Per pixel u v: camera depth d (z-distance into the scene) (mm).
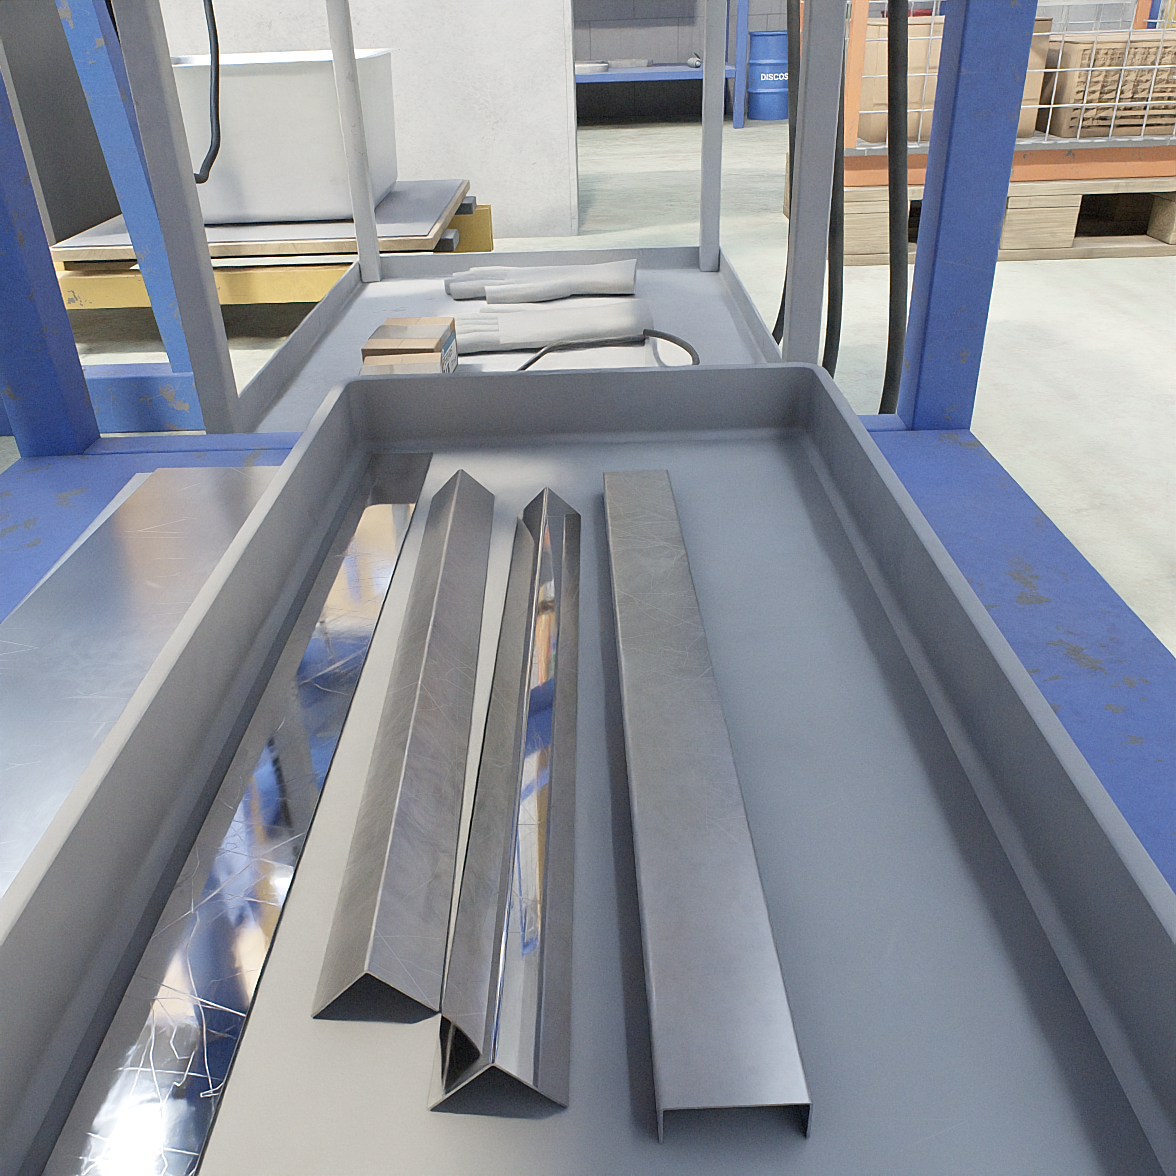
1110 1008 290
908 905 330
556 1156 262
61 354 689
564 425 684
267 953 321
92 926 316
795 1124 267
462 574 509
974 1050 284
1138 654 457
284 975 313
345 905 330
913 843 354
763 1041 272
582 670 452
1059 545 548
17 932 276
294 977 313
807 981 306
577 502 603
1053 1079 276
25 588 541
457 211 1993
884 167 2030
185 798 383
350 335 1208
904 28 779
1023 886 335
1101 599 498
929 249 653
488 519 581
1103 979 295
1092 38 2023
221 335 816
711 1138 265
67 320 698
